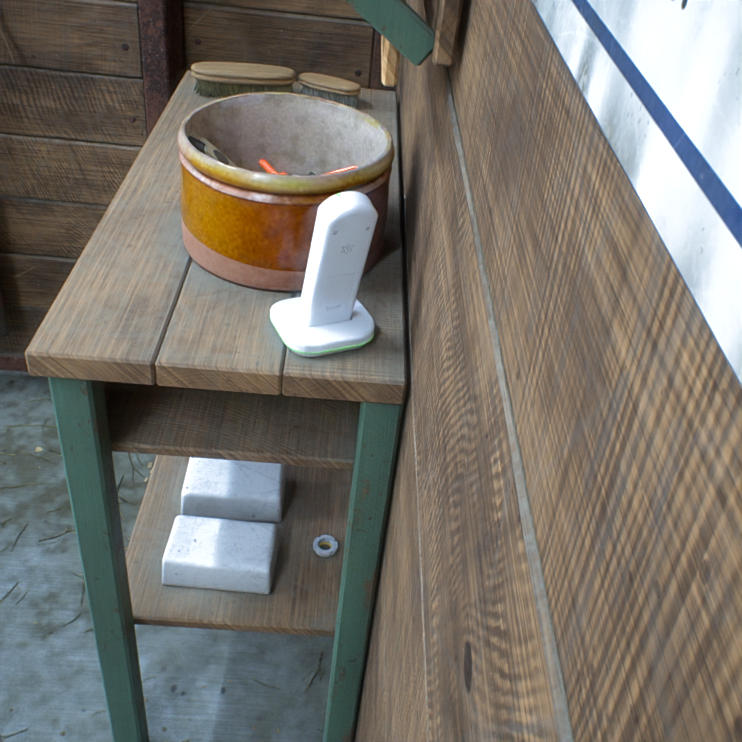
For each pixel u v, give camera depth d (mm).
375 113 1481
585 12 309
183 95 1455
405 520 833
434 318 727
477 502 460
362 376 879
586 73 301
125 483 1872
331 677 1230
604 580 251
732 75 184
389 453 952
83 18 1583
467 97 645
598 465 265
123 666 1207
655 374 224
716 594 180
